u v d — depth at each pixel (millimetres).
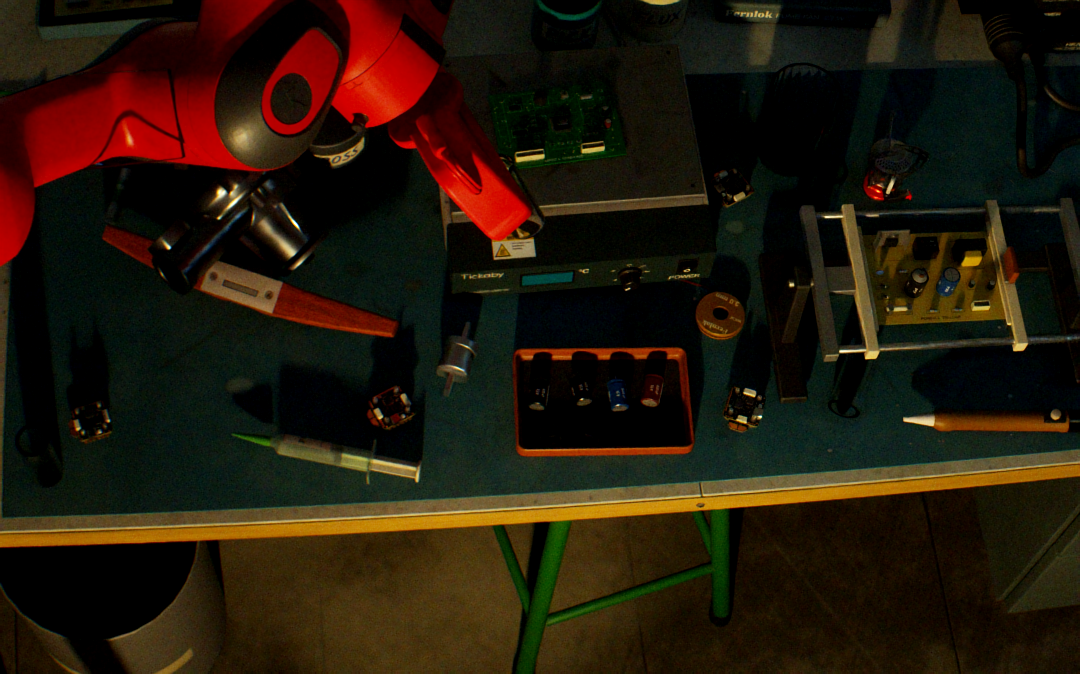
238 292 1441
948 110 1747
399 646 2113
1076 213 1719
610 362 1521
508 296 1535
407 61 1169
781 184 1659
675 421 1507
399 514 1412
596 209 1533
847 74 1741
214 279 1442
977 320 1525
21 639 1985
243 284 1443
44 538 1331
